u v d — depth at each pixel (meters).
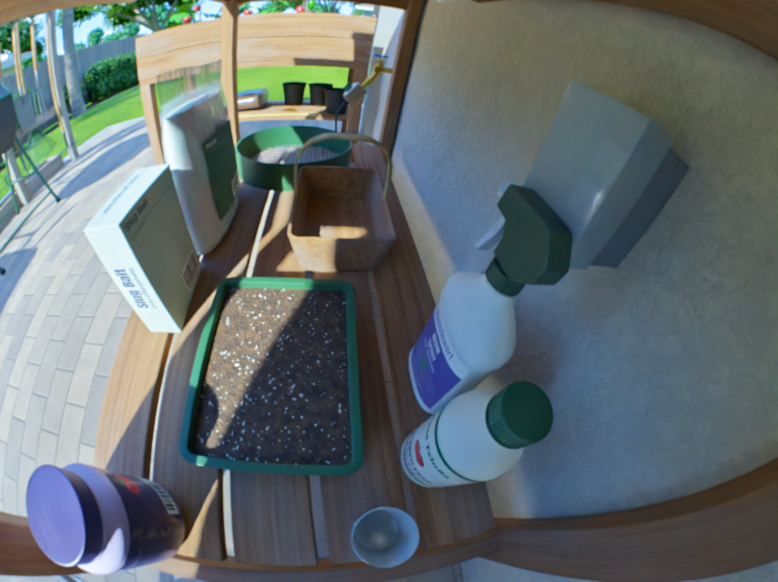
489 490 0.366
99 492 0.107
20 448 0.248
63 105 0.888
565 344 0.259
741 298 0.079
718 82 0.052
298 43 0.861
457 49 0.416
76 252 0.719
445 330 0.265
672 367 0.135
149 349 0.321
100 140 1.538
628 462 0.157
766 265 0.057
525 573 0.233
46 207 0.859
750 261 0.070
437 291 0.601
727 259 0.089
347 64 0.983
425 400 0.326
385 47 1.010
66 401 0.411
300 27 0.800
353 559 0.216
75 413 0.405
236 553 0.193
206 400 0.260
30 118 0.590
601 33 0.134
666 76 0.095
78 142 1.537
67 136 1.090
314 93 1.310
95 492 0.105
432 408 0.325
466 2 0.338
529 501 0.274
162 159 1.123
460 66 0.420
